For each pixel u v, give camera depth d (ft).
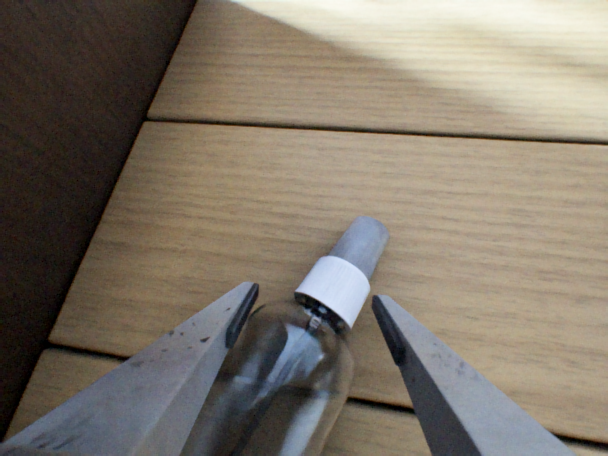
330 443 0.314
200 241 0.422
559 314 0.343
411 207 0.413
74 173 0.394
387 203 0.419
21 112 0.310
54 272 0.387
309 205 0.429
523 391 0.317
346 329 0.310
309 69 0.539
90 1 0.375
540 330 0.338
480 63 0.507
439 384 0.173
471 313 0.352
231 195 0.448
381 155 0.452
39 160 0.340
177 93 0.546
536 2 0.554
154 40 0.527
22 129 0.314
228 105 0.522
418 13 0.572
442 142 0.451
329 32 0.574
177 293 0.395
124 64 0.458
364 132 0.486
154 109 0.535
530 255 0.372
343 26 0.577
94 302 0.401
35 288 0.362
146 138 0.509
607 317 0.337
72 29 0.355
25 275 0.346
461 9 0.565
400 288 0.371
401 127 0.470
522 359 0.329
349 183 0.437
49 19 0.324
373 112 0.486
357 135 0.471
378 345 0.348
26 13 0.299
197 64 0.573
